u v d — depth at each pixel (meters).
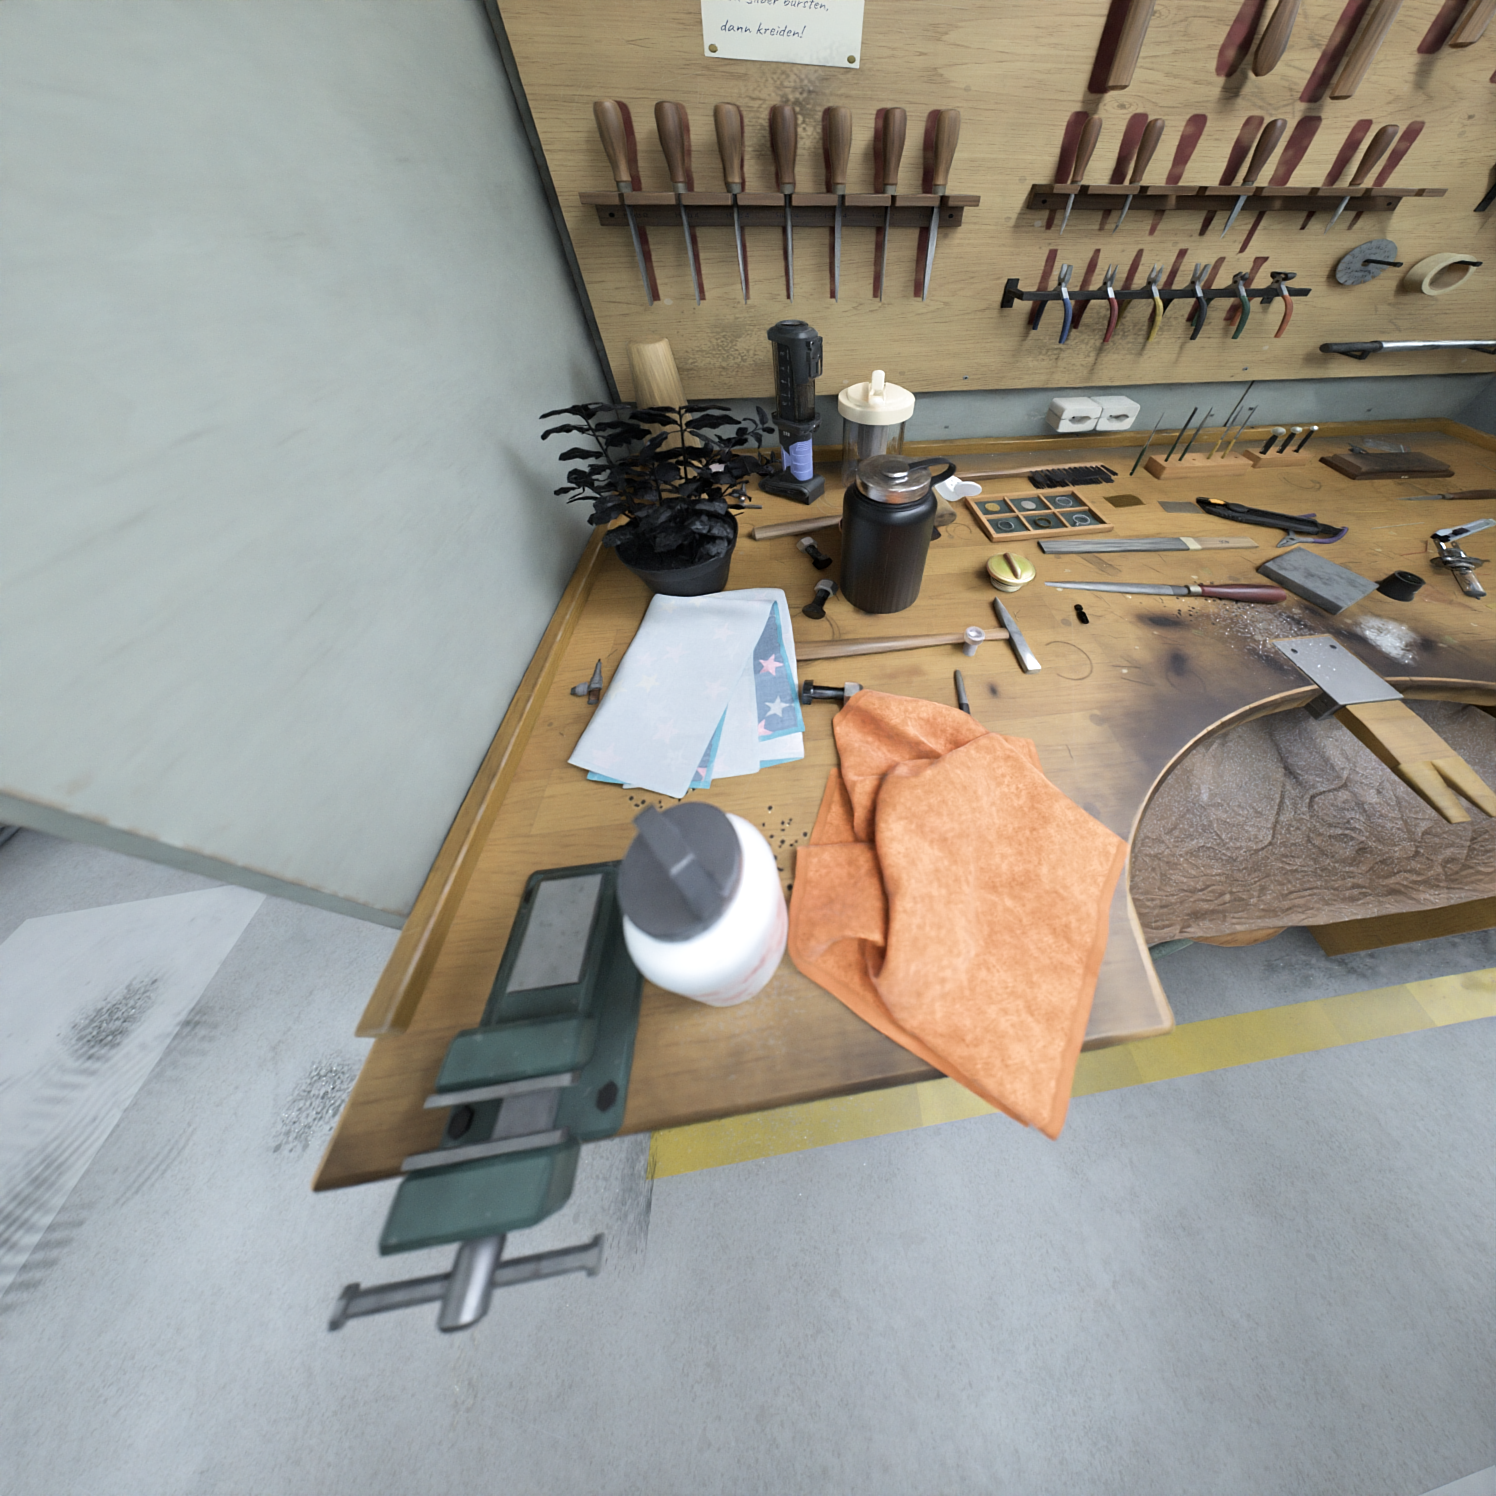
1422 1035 0.798
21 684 0.161
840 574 0.574
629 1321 0.592
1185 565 0.629
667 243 0.594
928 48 0.503
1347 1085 0.753
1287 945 0.890
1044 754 0.420
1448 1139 0.711
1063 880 0.340
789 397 0.633
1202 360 0.795
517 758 0.406
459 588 0.377
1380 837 0.476
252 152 0.245
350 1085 0.743
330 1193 0.664
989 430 0.870
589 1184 0.672
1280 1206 0.663
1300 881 0.435
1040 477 0.777
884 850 0.333
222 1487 0.516
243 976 0.842
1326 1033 0.799
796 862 0.352
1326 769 0.532
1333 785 0.519
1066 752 0.422
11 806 0.163
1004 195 0.601
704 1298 0.605
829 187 0.574
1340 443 0.927
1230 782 0.513
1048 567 0.623
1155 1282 0.617
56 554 0.171
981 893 0.334
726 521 0.506
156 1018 0.800
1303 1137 0.712
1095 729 0.440
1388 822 0.489
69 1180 0.671
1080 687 0.476
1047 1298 0.607
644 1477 0.522
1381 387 0.909
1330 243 0.689
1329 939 0.873
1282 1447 0.537
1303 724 0.564
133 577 0.190
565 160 0.530
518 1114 0.242
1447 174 0.645
